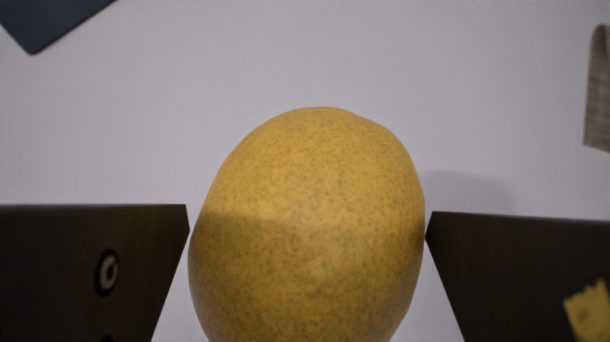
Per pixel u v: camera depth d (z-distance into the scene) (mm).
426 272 269
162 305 97
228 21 320
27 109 288
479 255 87
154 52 308
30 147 280
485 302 83
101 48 306
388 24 328
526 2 343
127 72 301
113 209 69
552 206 288
